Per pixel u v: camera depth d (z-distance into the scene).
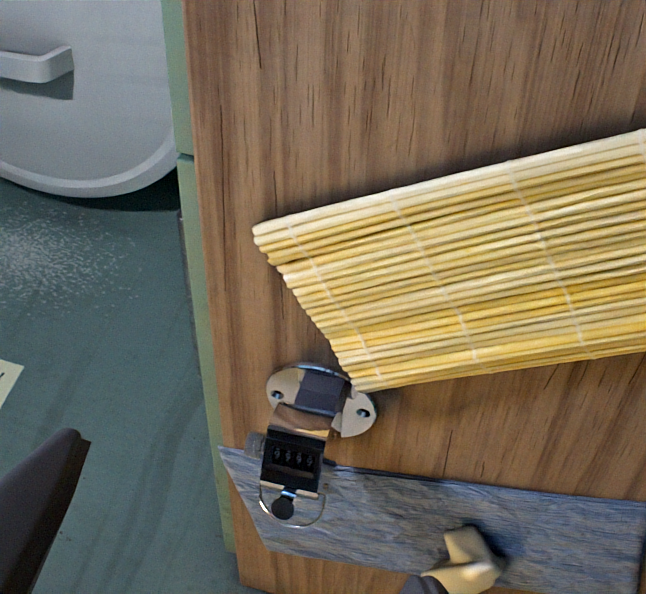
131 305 0.932
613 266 0.370
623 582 0.562
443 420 0.491
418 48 0.331
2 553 0.055
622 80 0.317
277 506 0.459
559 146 0.345
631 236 0.357
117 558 0.749
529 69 0.325
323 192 0.396
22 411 0.842
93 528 0.766
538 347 0.414
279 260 0.418
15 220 1.007
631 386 0.432
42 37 0.823
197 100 0.377
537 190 0.353
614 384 0.434
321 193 0.397
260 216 0.417
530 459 0.497
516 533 0.552
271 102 0.368
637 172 0.333
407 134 0.362
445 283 0.404
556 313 0.399
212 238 0.436
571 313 0.396
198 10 0.344
